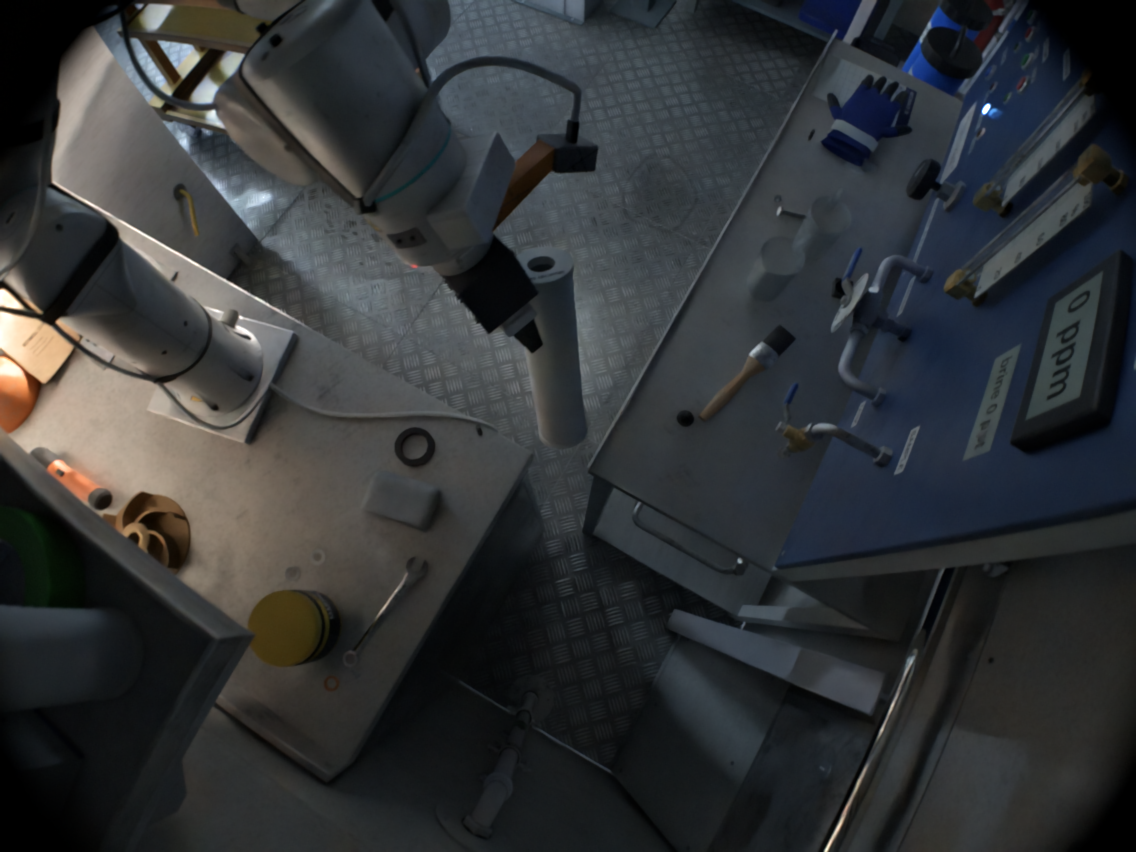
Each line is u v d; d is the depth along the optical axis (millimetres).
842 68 1129
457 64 377
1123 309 324
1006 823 492
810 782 847
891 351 801
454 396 1866
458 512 844
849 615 851
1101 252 383
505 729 1430
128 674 351
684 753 1326
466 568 841
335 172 384
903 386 688
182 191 1585
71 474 820
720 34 2298
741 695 1277
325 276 1976
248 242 1965
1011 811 496
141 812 332
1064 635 557
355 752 763
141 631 367
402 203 405
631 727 1591
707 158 2118
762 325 970
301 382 894
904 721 664
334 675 783
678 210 2056
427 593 814
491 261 480
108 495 826
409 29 389
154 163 1470
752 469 906
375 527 837
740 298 983
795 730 988
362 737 763
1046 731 512
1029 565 671
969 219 728
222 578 815
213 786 554
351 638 797
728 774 1165
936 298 719
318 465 860
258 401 839
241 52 1565
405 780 844
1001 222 613
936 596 709
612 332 1929
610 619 1693
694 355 955
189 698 335
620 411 907
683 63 2247
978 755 587
